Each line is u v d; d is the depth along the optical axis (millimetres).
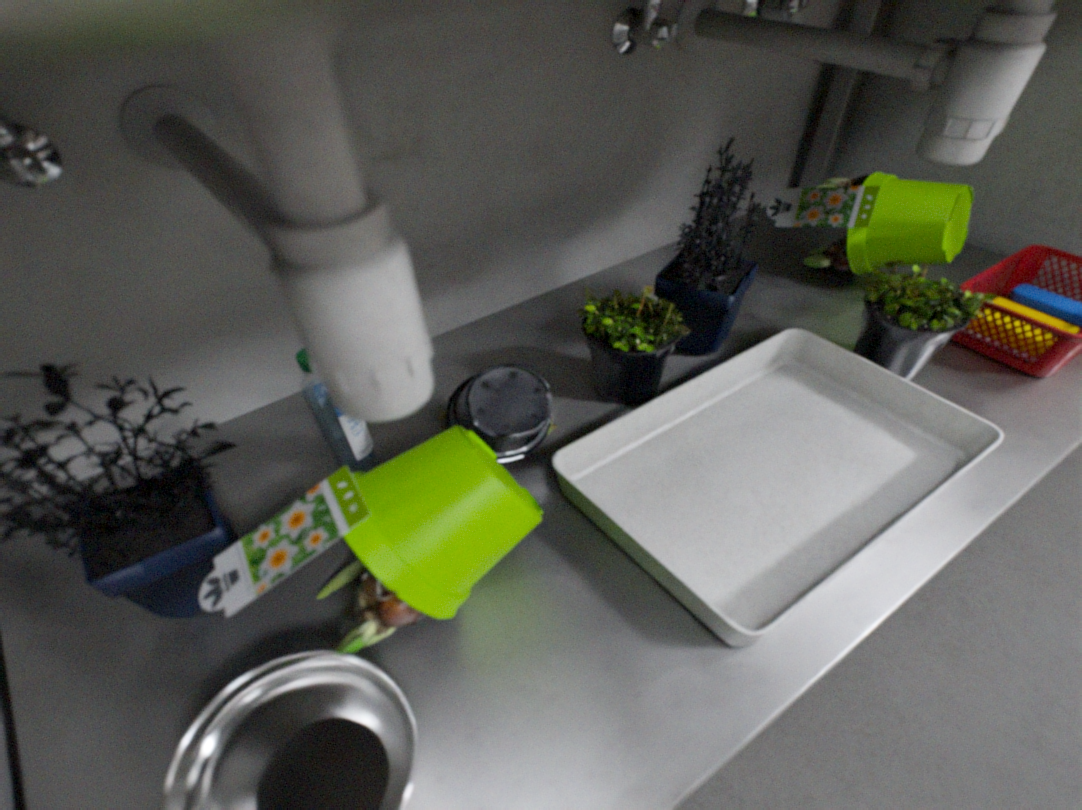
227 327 653
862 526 560
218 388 693
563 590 523
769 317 806
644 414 625
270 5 73
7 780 436
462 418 560
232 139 542
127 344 602
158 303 595
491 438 537
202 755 397
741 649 481
